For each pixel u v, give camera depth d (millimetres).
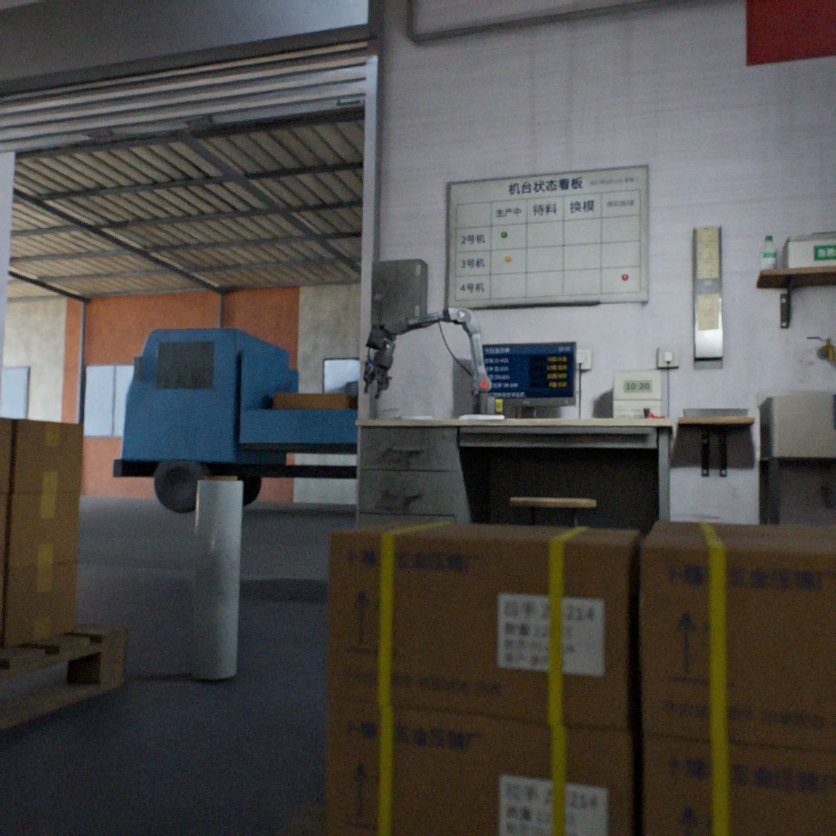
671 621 748
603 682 762
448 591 813
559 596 779
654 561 756
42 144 4509
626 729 755
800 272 3186
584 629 770
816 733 707
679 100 3589
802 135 3427
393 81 4006
